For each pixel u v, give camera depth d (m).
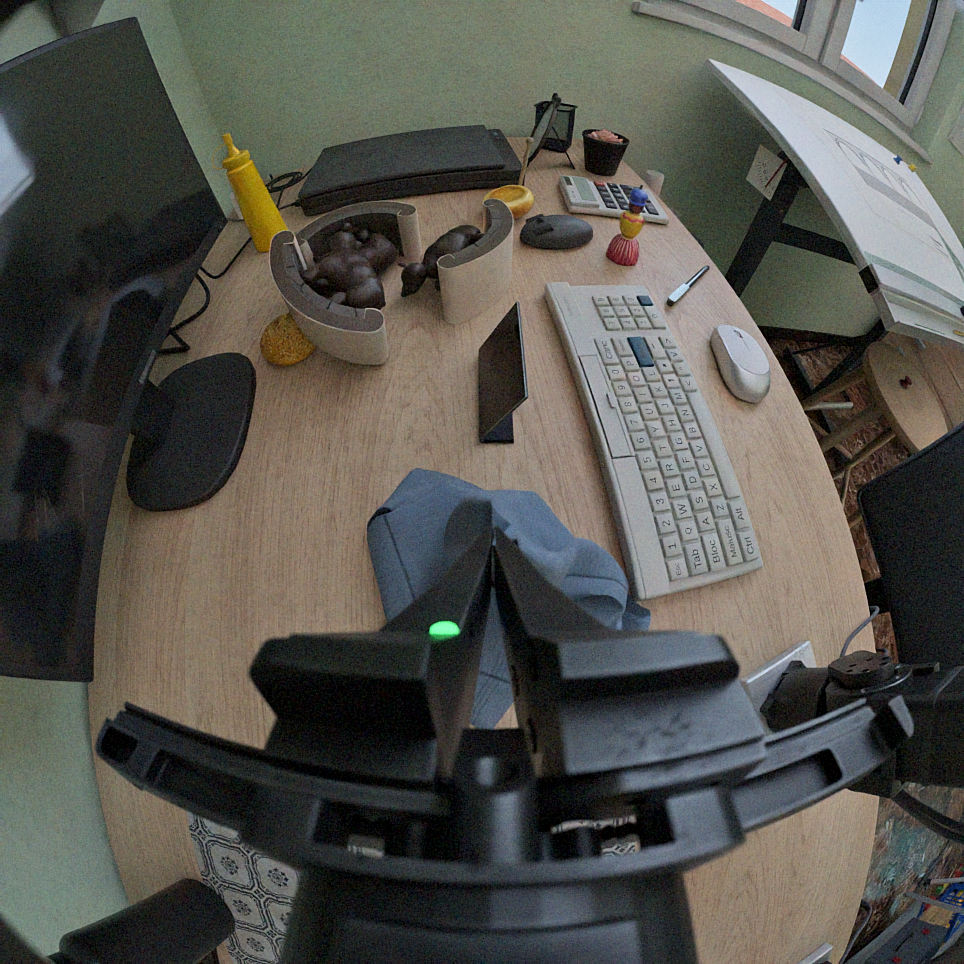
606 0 0.328
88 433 0.195
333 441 0.343
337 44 0.406
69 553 0.169
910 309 0.310
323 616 0.281
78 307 0.172
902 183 0.352
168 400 0.342
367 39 0.409
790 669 0.221
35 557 0.138
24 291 0.119
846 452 0.809
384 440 0.340
